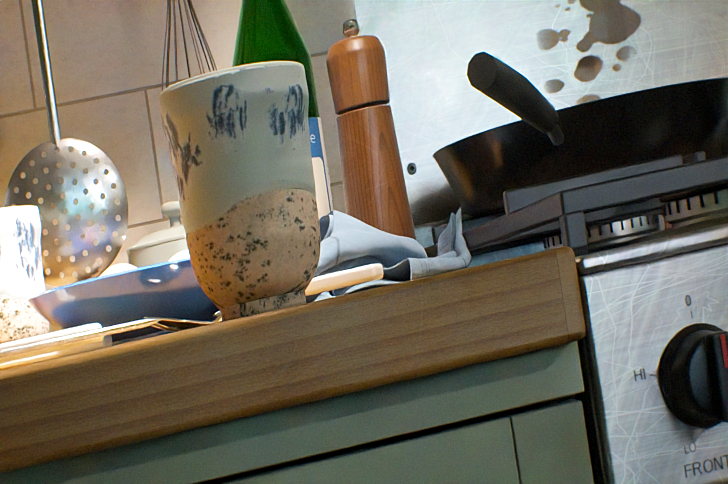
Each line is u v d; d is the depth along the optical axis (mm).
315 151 1145
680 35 1318
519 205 850
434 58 1287
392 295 648
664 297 685
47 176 1153
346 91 1067
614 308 682
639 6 1315
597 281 681
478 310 653
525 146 1024
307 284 698
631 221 1084
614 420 679
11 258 1010
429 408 669
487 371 673
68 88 1237
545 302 657
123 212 1167
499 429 673
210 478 654
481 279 654
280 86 678
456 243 982
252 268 671
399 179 1070
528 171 1032
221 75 669
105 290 897
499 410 673
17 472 643
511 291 655
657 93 1002
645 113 1005
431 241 1243
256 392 638
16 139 1229
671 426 683
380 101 1070
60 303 916
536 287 657
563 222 729
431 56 1287
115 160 1239
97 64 1241
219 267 675
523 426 674
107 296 900
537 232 983
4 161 1227
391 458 666
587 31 1307
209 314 944
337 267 871
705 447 685
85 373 628
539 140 1017
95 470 647
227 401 636
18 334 1010
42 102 1233
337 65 1069
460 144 1062
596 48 1307
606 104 999
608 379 680
